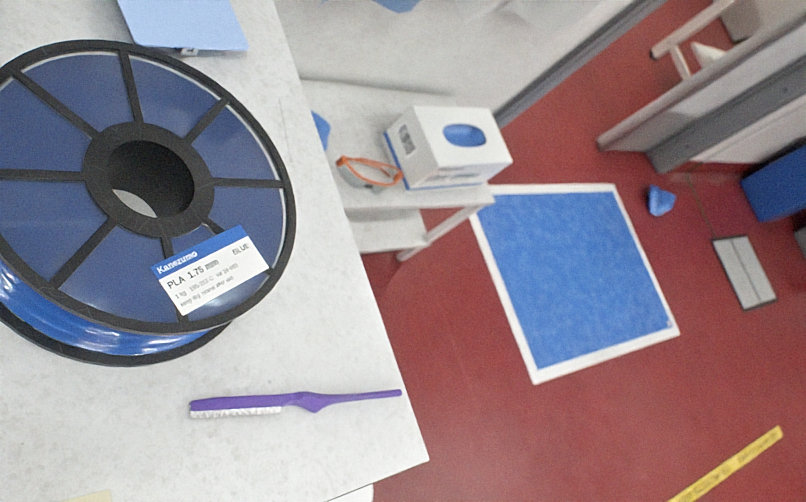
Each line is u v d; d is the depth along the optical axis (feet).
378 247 5.578
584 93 9.940
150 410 1.407
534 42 5.307
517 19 4.902
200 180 1.443
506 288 7.028
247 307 1.390
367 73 4.900
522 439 6.316
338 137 4.622
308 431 1.612
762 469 8.800
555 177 8.515
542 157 8.513
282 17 3.993
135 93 1.430
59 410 1.302
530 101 6.244
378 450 1.712
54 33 1.616
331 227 1.910
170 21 1.747
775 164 11.861
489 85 5.743
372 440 1.712
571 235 8.187
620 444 7.187
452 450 5.749
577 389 7.109
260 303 1.670
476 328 6.529
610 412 7.300
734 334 9.834
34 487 1.228
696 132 9.863
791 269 12.246
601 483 6.753
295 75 2.062
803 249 12.909
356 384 1.750
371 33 4.450
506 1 4.635
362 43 4.523
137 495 1.327
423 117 4.633
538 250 7.645
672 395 8.183
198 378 1.497
